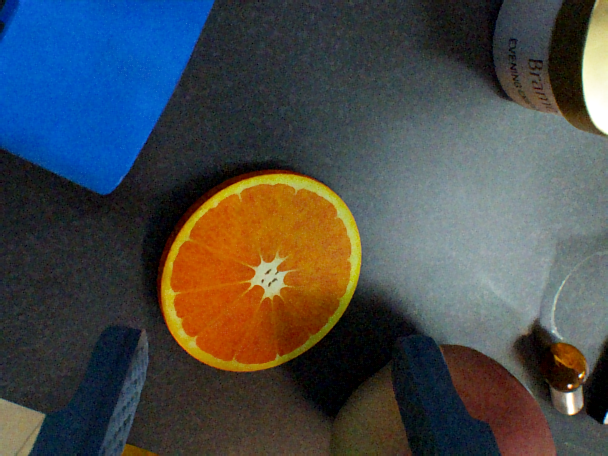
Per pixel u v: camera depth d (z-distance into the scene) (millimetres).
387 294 238
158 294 190
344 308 223
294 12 181
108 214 178
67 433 119
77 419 122
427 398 138
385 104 207
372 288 233
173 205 185
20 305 175
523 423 199
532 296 279
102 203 176
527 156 246
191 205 187
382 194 220
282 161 197
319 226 205
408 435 148
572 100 189
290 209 197
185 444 220
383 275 234
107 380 135
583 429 341
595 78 183
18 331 178
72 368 190
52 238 173
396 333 248
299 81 190
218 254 192
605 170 270
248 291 201
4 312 174
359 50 195
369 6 191
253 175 188
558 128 248
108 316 189
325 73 193
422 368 149
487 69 221
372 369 249
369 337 242
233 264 195
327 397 243
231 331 204
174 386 209
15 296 174
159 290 188
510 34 206
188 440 220
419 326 252
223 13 172
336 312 222
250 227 193
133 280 188
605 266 296
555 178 258
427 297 249
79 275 180
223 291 197
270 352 215
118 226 180
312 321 218
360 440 207
